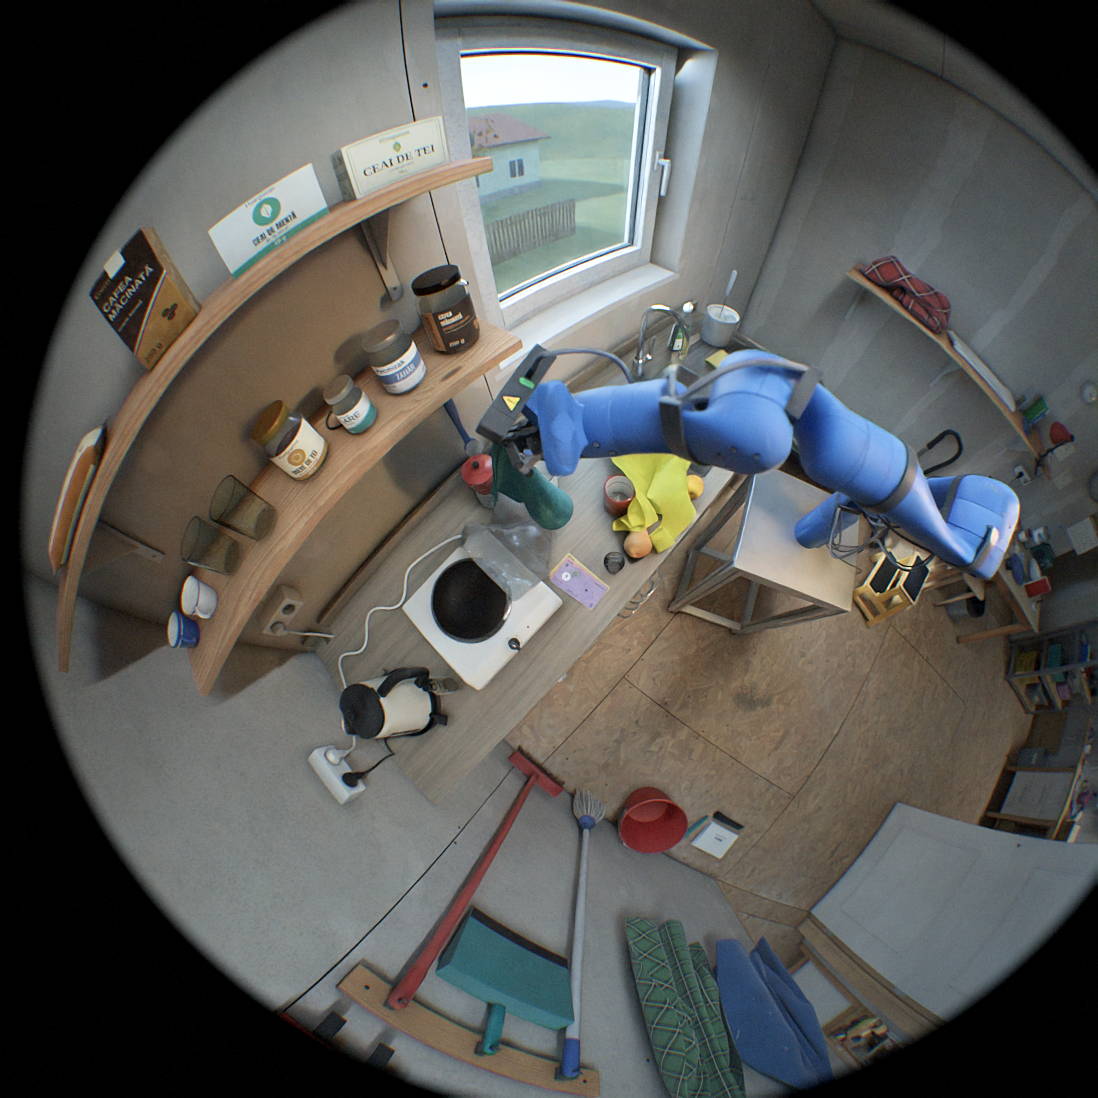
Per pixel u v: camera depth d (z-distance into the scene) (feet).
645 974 0.864
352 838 1.063
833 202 3.014
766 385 0.693
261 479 1.189
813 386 0.682
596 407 0.978
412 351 1.252
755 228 3.677
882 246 3.075
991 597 5.825
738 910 3.260
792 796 4.264
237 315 0.632
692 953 1.347
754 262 4.610
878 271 2.981
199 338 0.327
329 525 1.945
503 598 2.346
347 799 1.282
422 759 2.043
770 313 5.766
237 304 0.386
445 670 2.354
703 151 1.816
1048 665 3.445
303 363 1.131
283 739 1.257
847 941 1.704
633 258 3.037
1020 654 4.756
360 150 0.385
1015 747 3.918
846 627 5.484
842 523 2.277
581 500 2.967
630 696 4.948
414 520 2.693
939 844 2.199
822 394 0.718
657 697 4.959
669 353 3.767
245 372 0.845
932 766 4.209
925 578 4.545
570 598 2.646
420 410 1.364
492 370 2.429
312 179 0.352
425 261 1.314
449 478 2.802
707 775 4.467
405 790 1.936
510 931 1.028
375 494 2.211
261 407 1.039
